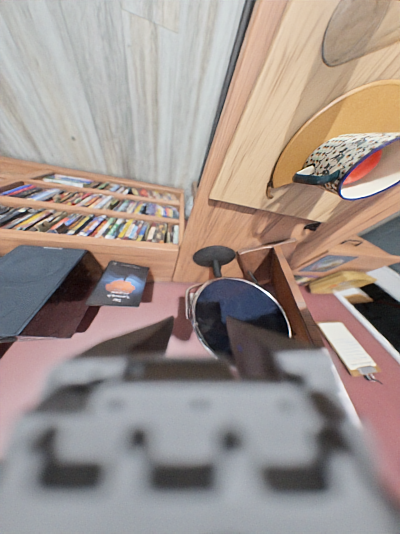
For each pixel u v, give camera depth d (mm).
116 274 440
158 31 471
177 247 456
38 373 367
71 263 357
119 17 447
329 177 168
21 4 422
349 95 159
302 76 150
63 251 380
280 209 307
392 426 437
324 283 725
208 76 558
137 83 562
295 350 52
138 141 723
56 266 341
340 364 549
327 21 124
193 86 578
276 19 129
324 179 170
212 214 325
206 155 672
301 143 196
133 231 517
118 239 426
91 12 438
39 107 602
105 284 402
